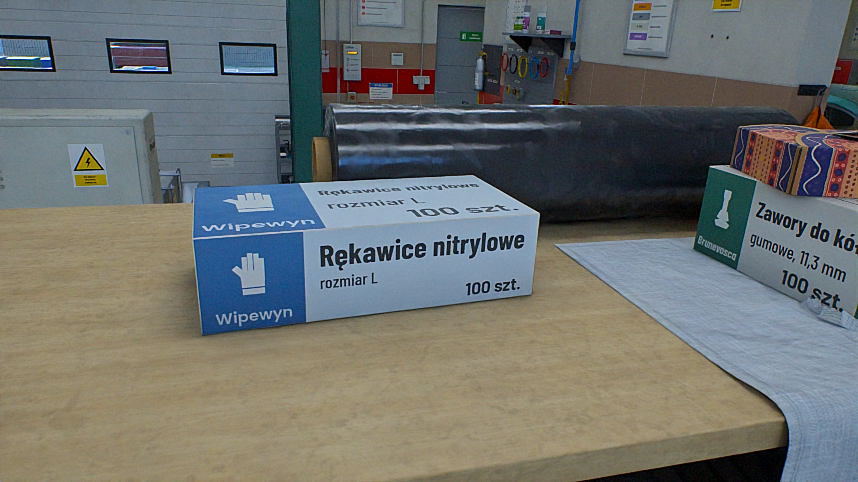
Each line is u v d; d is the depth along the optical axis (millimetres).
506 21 5424
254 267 373
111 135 1700
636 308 439
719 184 527
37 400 307
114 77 6271
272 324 390
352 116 522
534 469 283
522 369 353
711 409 322
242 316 381
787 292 468
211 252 361
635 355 374
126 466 264
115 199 1760
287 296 387
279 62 6638
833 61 2545
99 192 1742
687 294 464
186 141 6580
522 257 439
